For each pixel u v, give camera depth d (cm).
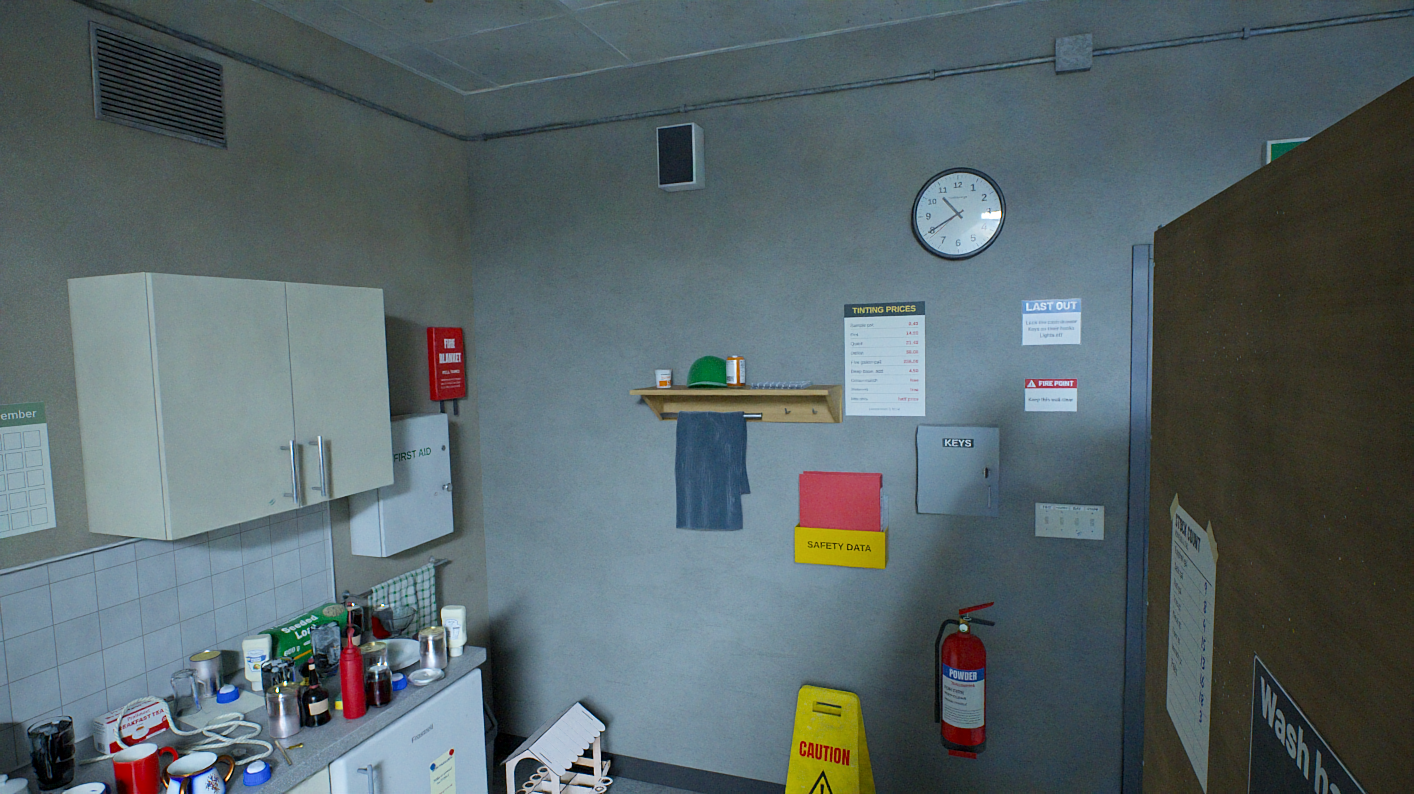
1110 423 246.5
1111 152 240.2
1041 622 258.6
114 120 190.8
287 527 239.5
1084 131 242.4
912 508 270.7
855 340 272.7
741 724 300.3
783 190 277.7
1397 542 46.3
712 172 286.5
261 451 198.1
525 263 317.8
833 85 266.8
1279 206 65.3
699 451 286.1
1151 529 116.4
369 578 272.8
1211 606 84.8
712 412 283.7
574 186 307.0
